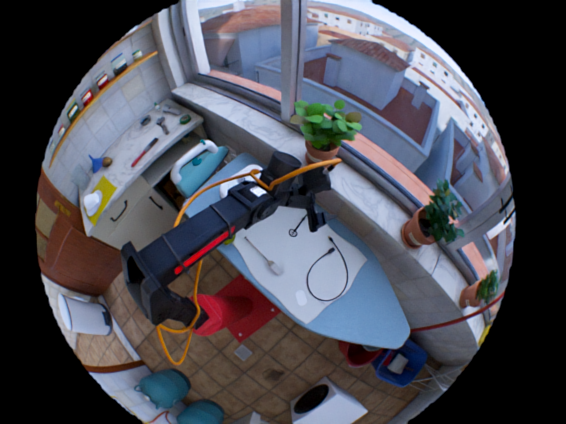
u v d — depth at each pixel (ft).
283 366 3.882
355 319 1.811
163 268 0.723
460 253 1.496
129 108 2.713
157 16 0.890
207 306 1.921
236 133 2.909
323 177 1.252
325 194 2.464
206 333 1.841
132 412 0.933
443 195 1.065
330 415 2.344
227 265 4.854
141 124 2.994
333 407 2.443
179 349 3.979
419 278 2.057
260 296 4.526
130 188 2.660
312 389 3.381
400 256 2.119
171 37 1.806
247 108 2.479
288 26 1.072
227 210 1.027
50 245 1.715
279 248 2.118
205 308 1.912
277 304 1.908
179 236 0.842
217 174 2.494
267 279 1.998
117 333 3.932
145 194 3.044
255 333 4.221
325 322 1.818
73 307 2.476
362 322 1.792
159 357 3.819
